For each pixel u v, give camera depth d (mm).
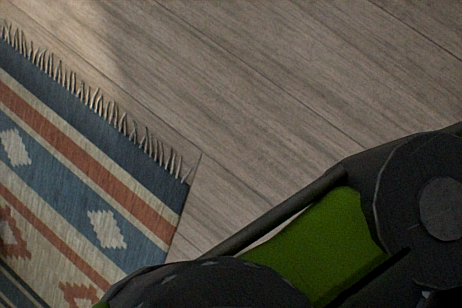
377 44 1005
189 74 1238
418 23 956
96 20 1325
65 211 1608
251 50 1141
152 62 1280
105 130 1419
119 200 1476
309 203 91
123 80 1342
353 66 1042
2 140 1658
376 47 1008
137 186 1425
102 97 1395
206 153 1285
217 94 1218
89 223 1570
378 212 84
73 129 1480
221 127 1240
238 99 1195
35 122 1551
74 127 1475
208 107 1241
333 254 84
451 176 88
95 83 1392
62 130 1503
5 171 1700
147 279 79
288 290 77
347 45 1035
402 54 988
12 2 1455
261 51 1130
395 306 84
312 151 1144
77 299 1720
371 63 1023
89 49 1366
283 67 1117
